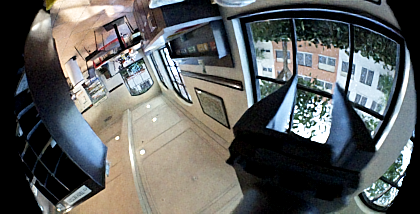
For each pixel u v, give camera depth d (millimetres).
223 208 1535
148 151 3048
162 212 1590
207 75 1718
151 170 2479
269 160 51
